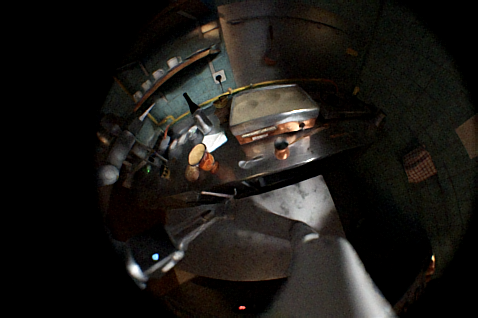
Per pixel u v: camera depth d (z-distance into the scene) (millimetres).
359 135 533
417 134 301
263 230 345
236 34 224
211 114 630
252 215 374
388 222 596
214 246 274
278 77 590
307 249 95
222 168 420
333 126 554
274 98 490
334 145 488
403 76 233
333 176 1335
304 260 70
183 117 509
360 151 927
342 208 1119
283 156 426
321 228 349
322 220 366
